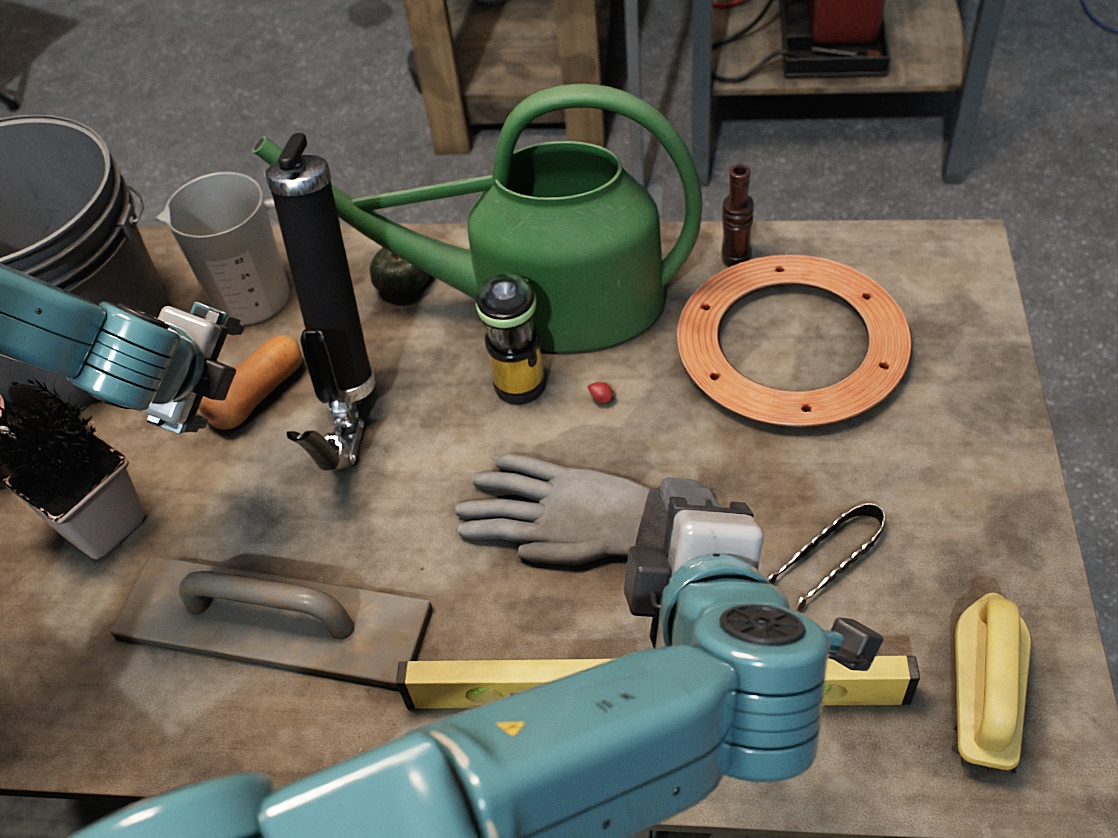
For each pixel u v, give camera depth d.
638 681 0.515
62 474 1.082
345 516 1.187
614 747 0.472
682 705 0.500
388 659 1.064
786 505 1.151
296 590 1.052
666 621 0.640
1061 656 1.026
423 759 0.434
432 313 1.362
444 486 1.201
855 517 1.135
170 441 1.270
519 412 1.255
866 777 0.972
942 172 2.627
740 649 0.541
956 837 0.935
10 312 0.814
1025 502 1.130
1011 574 1.082
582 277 1.213
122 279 1.252
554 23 2.892
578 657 1.065
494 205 1.198
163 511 1.210
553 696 0.498
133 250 1.268
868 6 2.462
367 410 1.275
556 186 1.298
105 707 1.072
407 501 1.193
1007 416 1.198
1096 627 1.041
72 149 1.297
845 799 0.962
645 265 1.240
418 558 1.147
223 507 1.207
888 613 1.067
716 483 1.175
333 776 0.428
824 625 1.064
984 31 2.311
